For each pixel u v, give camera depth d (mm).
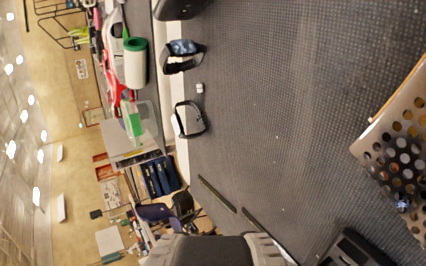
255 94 193
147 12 379
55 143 19849
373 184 116
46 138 19375
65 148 19152
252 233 154
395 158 72
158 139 545
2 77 12860
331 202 149
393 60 90
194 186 402
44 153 18399
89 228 12073
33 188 14480
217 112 260
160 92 446
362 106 113
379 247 117
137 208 2158
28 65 15812
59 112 19119
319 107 140
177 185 3209
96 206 13594
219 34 213
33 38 15107
